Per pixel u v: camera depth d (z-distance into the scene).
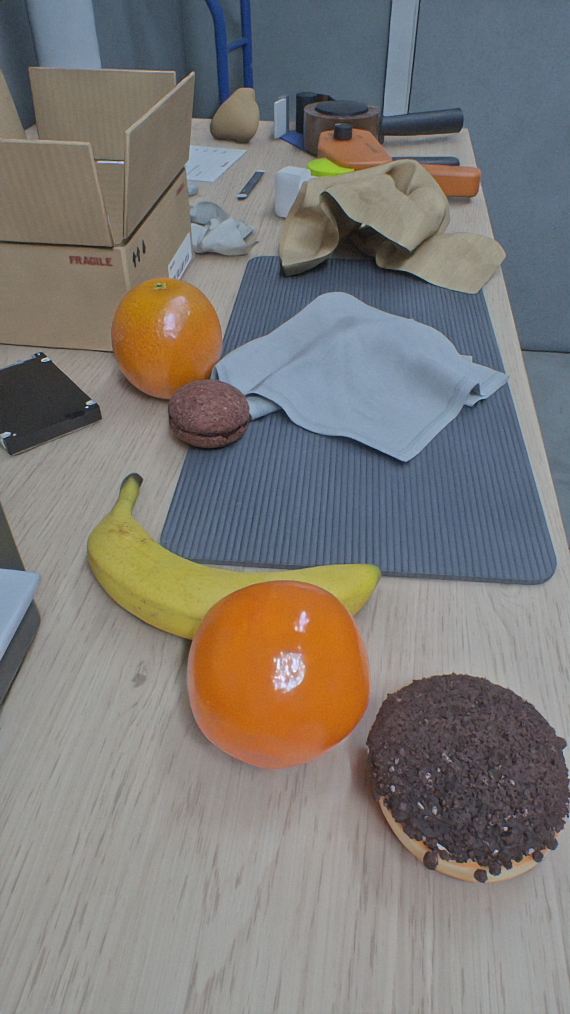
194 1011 0.244
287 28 1.852
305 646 0.275
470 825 0.258
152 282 0.494
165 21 1.731
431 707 0.293
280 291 0.659
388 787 0.272
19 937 0.260
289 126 1.117
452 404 0.504
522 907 0.269
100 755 0.314
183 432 0.463
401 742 0.282
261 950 0.258
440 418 0.502
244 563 0.399
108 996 0.247
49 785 0.304
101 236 0.509
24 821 0.292
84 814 0.295
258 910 0.268
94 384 0.545
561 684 0.343
